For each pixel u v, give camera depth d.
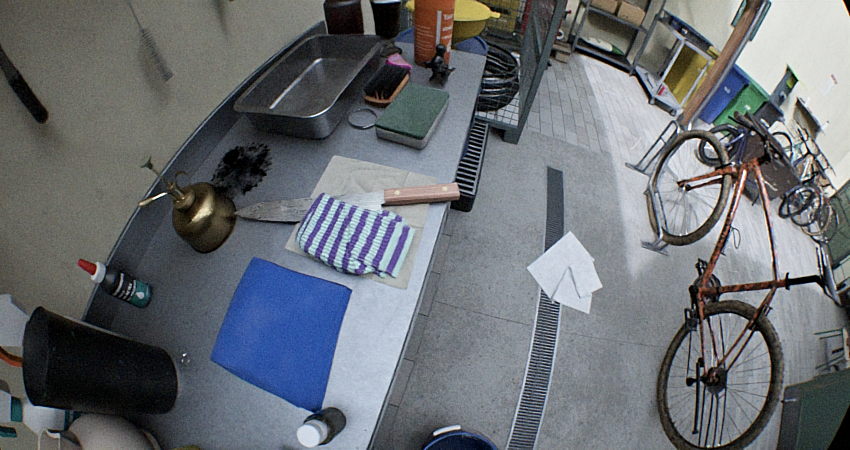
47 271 0.143
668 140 1.269
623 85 2.285
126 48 0.215
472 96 0.520
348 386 0.253
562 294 1.133
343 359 0.270
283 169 0.415
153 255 0.323
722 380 0.483
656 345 0.943
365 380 0.258
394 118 0.433
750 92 1.404
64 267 0.177
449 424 0.857
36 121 0.103
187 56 0.341
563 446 0.759
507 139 1.635
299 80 0.558
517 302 1.126
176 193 0.272
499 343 1.032
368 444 0.219
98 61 0.176
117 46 0.198
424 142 0.425
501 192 1.445
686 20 1.694
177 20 0.284
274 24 0.524
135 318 0.262
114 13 0.165
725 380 0.467
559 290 1.136
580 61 2.473
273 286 0.289
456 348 1.027
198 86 0.394
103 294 0.236
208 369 0.245
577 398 0.870
